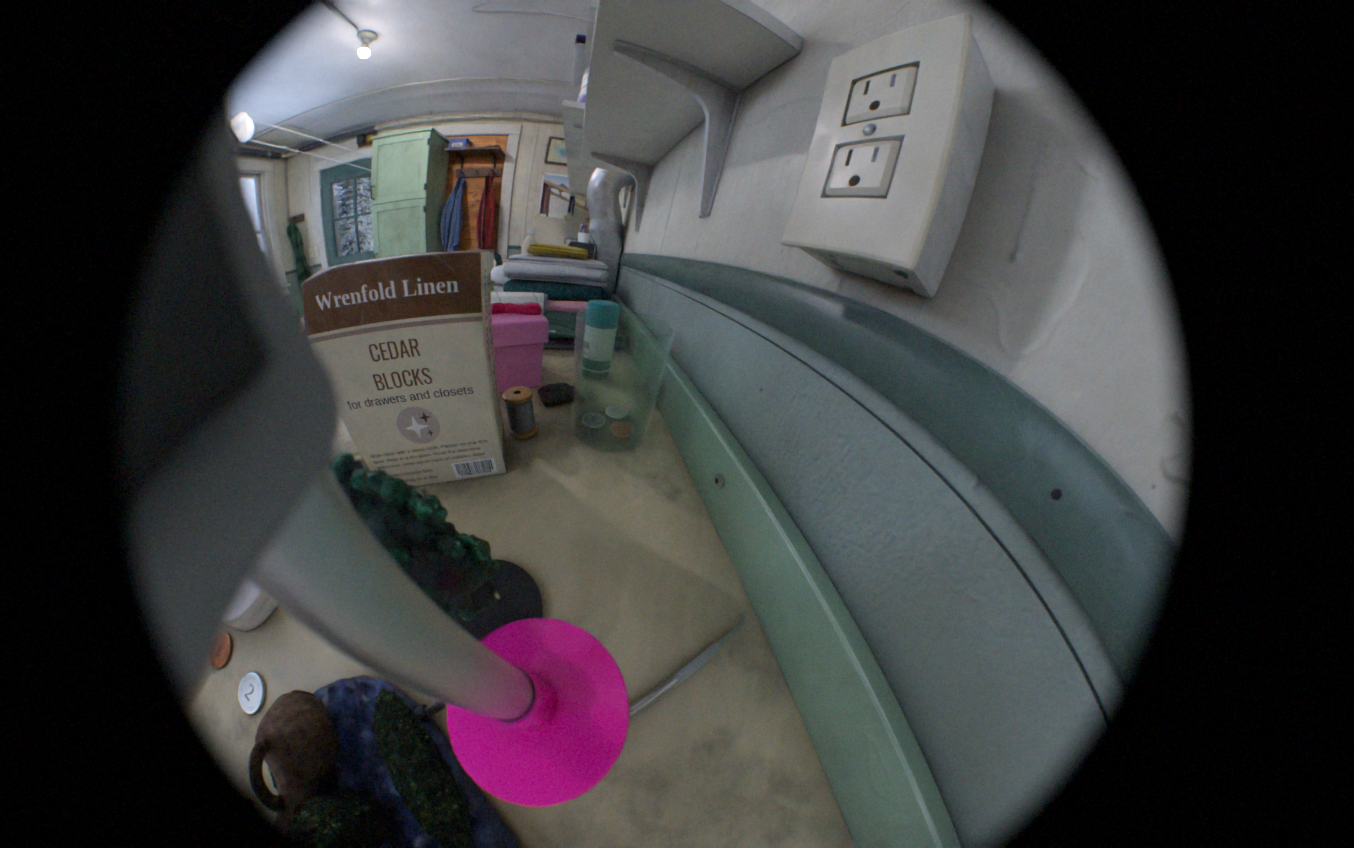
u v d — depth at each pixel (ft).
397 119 2.195
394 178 2.868
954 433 0.181
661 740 0.246
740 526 0.531
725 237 0.637
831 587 0.330
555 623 0.222
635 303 1.606
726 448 0.595
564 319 1.526
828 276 0.354
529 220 5.844
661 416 1.005
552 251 1.411
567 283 1.591
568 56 1.767
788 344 0.468
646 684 0.322
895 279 0.217
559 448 0.739
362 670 0.175
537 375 0.949
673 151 0.943
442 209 4.471
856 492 0.330
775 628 0.392
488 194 4.657
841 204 0.205
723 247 0.652
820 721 0.235
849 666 0.232
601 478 0.686
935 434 0.209
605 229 1.909
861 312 0.296
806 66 0.196
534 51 1.513
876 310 0.272
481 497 0.538
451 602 0.177
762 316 0.513
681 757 0.225
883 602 0.252
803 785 0.166
